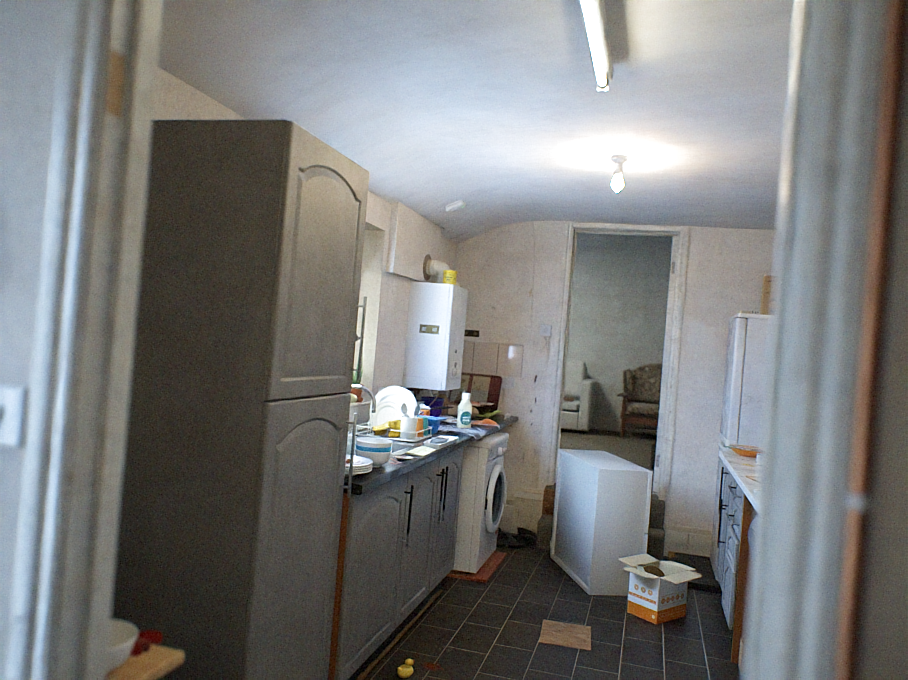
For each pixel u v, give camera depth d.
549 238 5.719
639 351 10.021
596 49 2.199
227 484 2.111
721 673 3.448
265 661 2.182
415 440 3.827
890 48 0.732
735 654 3.580
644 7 2.088
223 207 2.140
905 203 0.751
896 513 0.746
